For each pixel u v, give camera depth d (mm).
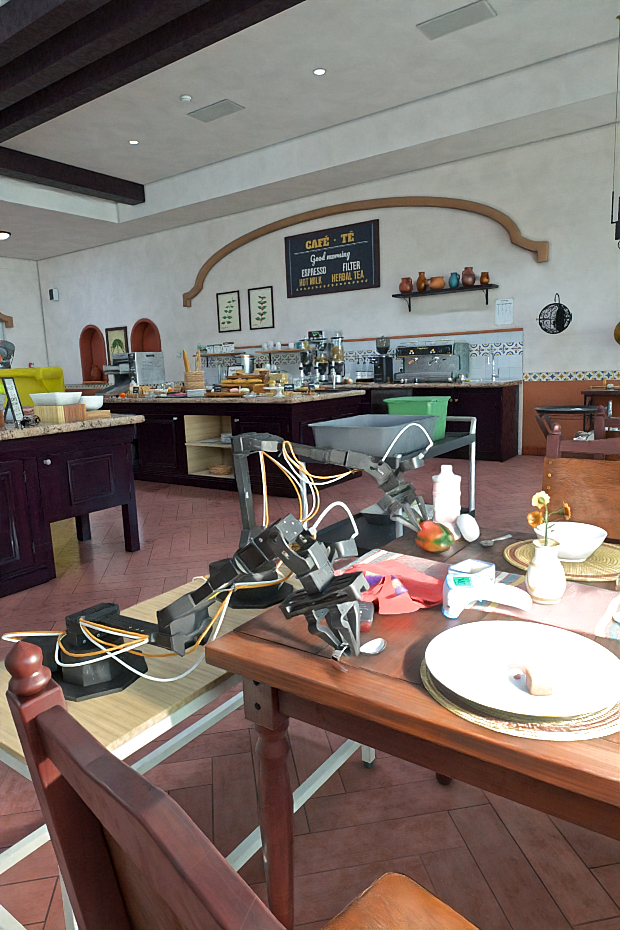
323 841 1543
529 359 7220
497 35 5381
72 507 3686
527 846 1501
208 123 7051
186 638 1045
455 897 1367
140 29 4630
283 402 5367
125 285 11147
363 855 1494
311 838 1555
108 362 11720
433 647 911
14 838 1596
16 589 3405
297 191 8375
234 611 1570
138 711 1126
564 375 7019
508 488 5580
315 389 5723
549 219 6853
